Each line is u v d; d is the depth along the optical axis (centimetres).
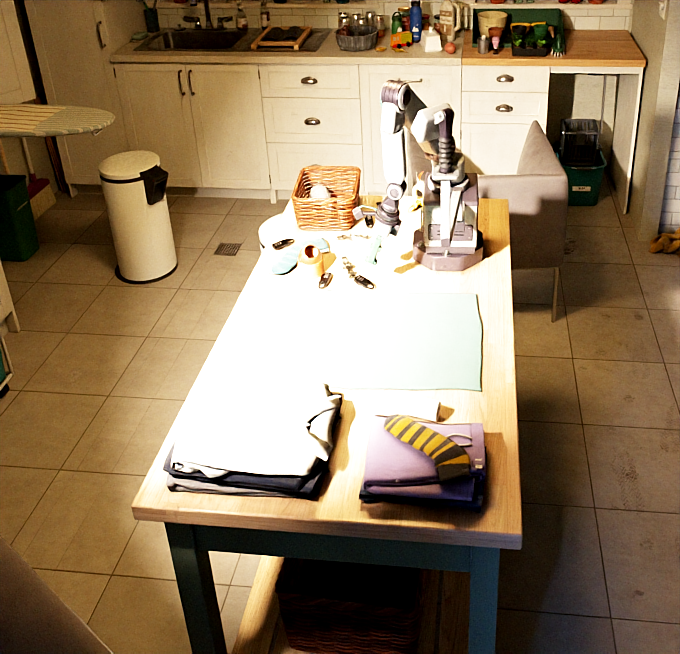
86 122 340.0
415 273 225.2
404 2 469.5
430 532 145.3
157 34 476.9
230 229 446.1
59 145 471.0
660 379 320.7
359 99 436.6
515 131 434.7
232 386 171.7
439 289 217.4
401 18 447.2
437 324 201.9
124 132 462.2
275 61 429.3
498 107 428.6
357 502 150.7
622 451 285.3
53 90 455.6
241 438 158.4
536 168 343.2
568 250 415.9
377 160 452.8
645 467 278.2
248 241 432.9
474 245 222.7
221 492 152.8
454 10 440.2
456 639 198.5
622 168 457.8
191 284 394.3
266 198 480.4
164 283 395.7
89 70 448.1
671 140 401.7
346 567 210.7
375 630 186.1
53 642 147.1
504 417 170.9
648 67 410.6
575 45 434.6
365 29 447.1
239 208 469.8
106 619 230.0
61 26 438.2
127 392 321.0
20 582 157.1
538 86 421.9
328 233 247.9
